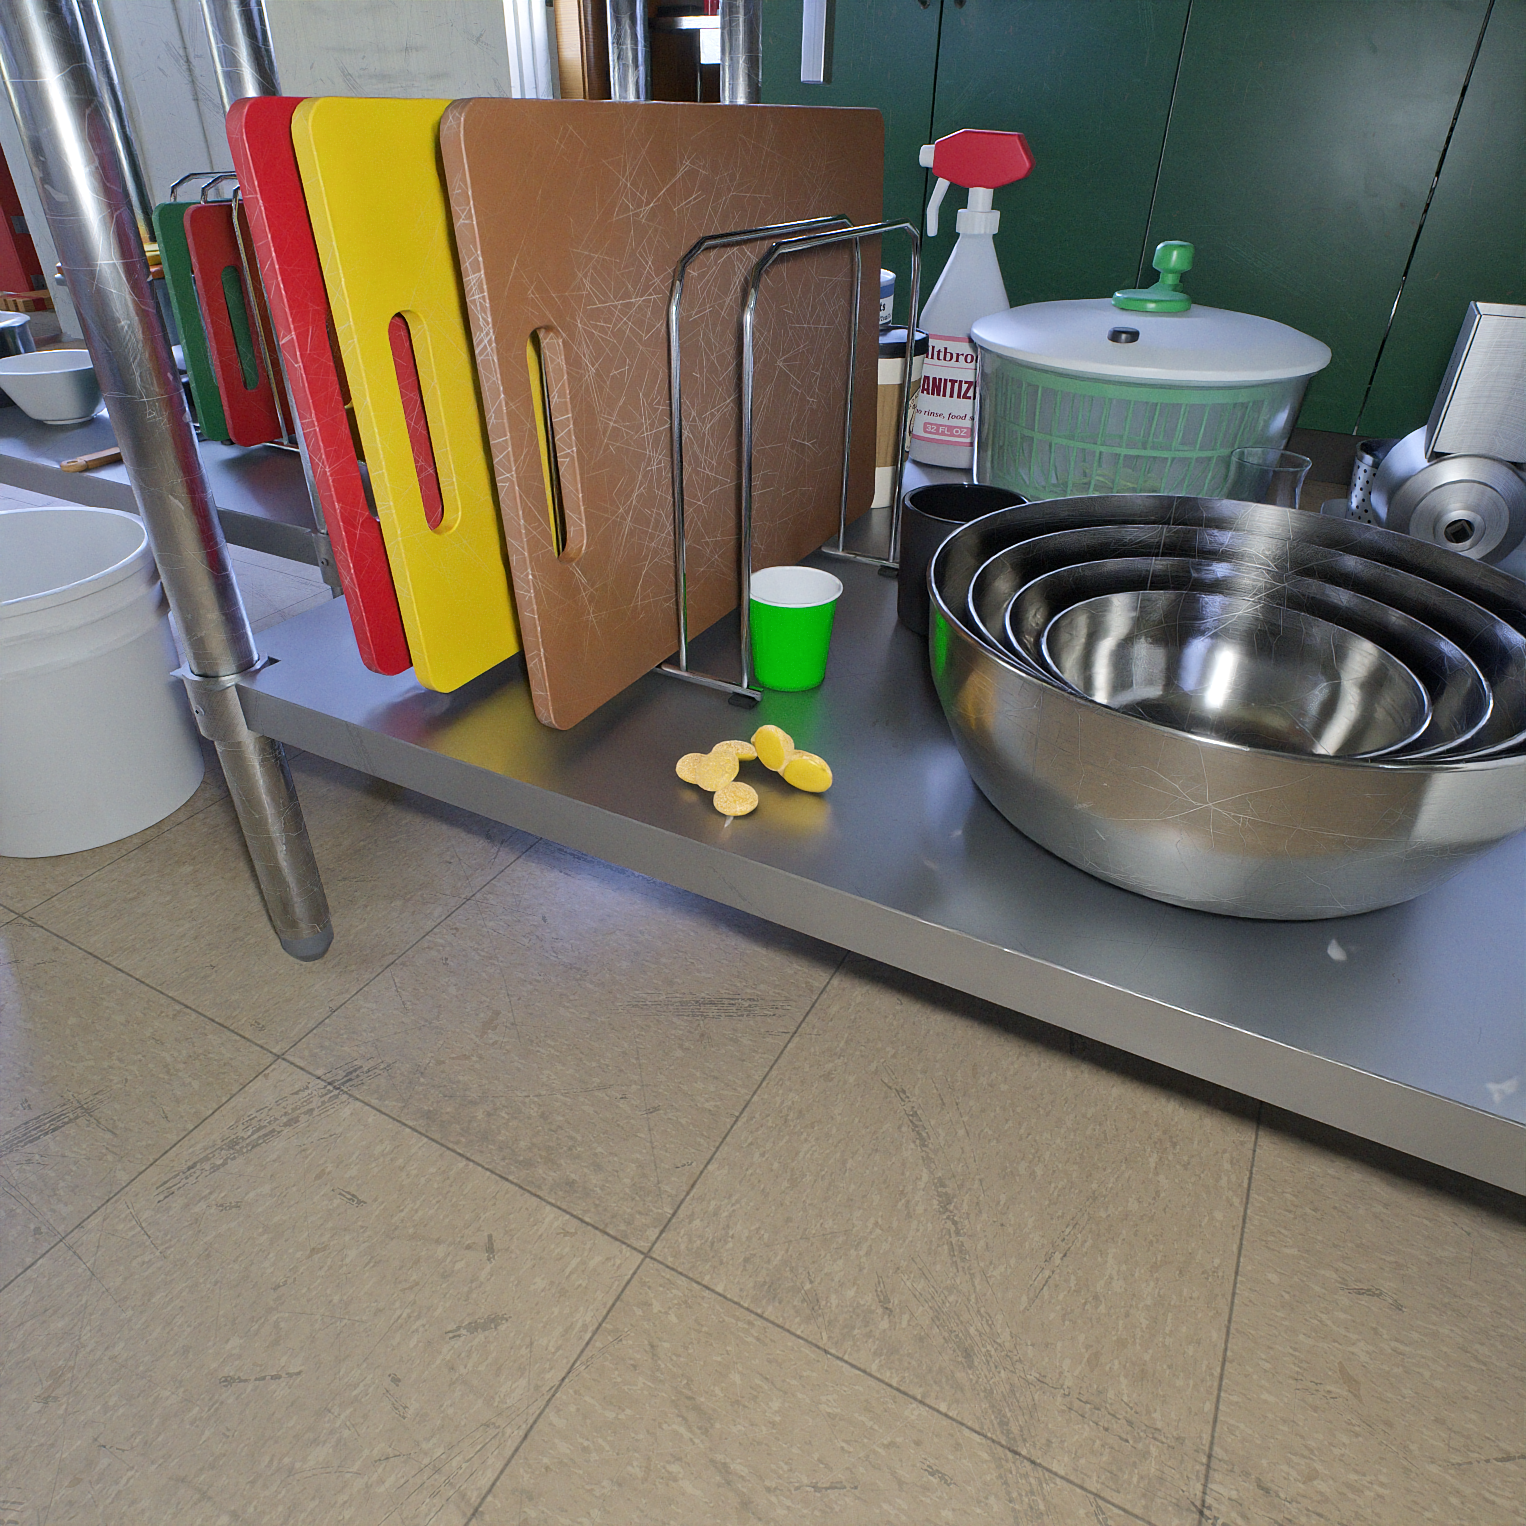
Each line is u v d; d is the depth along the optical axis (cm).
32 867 87.8
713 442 64.1
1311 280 167.5
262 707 64.0
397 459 53.3
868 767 56.9
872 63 182.7
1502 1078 38.9
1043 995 45.1
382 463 52.6
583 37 422.8
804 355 72.3
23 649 78.7
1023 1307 56.5
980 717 44.7
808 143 66.2
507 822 57.6
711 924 82.9
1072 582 57.4
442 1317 55.6
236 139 47.0
